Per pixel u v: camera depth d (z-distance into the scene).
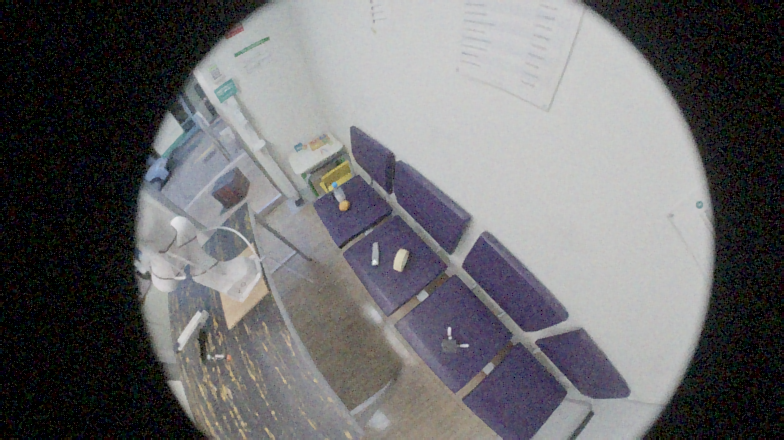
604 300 0.401
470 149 0.519
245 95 0.842
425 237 1.375
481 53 0.273
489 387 0.760
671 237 0.178
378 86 0.618
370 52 0.491
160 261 0.209
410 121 0.640
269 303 0.580
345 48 0.556
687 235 0.142
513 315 0.752
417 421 1.010
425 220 0.902
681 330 0.182
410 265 1.047
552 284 0.573
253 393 0.423
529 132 0.340
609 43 0.102
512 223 0.577
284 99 1.114
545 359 0.949
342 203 1.158
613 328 0.404
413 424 0.999
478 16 0.205
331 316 1.338
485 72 0.304
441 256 1.353
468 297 0.970
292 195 1.883
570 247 0.431
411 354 1.227
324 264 1.524
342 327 1.304
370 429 0.972
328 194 1.281
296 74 1.017
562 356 0.596
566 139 0.283
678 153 0.112
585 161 0.277
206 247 0.691
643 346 0.307
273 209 1.814
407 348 1.246
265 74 0.837
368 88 0.676
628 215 0.251
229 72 0.610
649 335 0.281
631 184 0.217
